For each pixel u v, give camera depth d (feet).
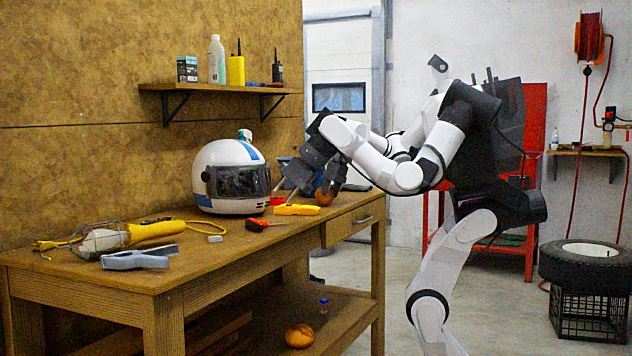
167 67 6.038
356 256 14.557
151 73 5.822
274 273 8.440
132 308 3.692
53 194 4.827
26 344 4.515
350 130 4.739
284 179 5.072
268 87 7.435
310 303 7.565
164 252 4.095
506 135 5.204
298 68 8.758
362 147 4.788
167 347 3.719
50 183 4.793
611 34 12.388
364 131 6.143
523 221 5.469
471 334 9.491
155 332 3.606
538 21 13.064
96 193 5.254
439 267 5.630
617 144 12.637
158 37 5.886
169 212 6.034
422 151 4.701
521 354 8.706
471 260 14.068
